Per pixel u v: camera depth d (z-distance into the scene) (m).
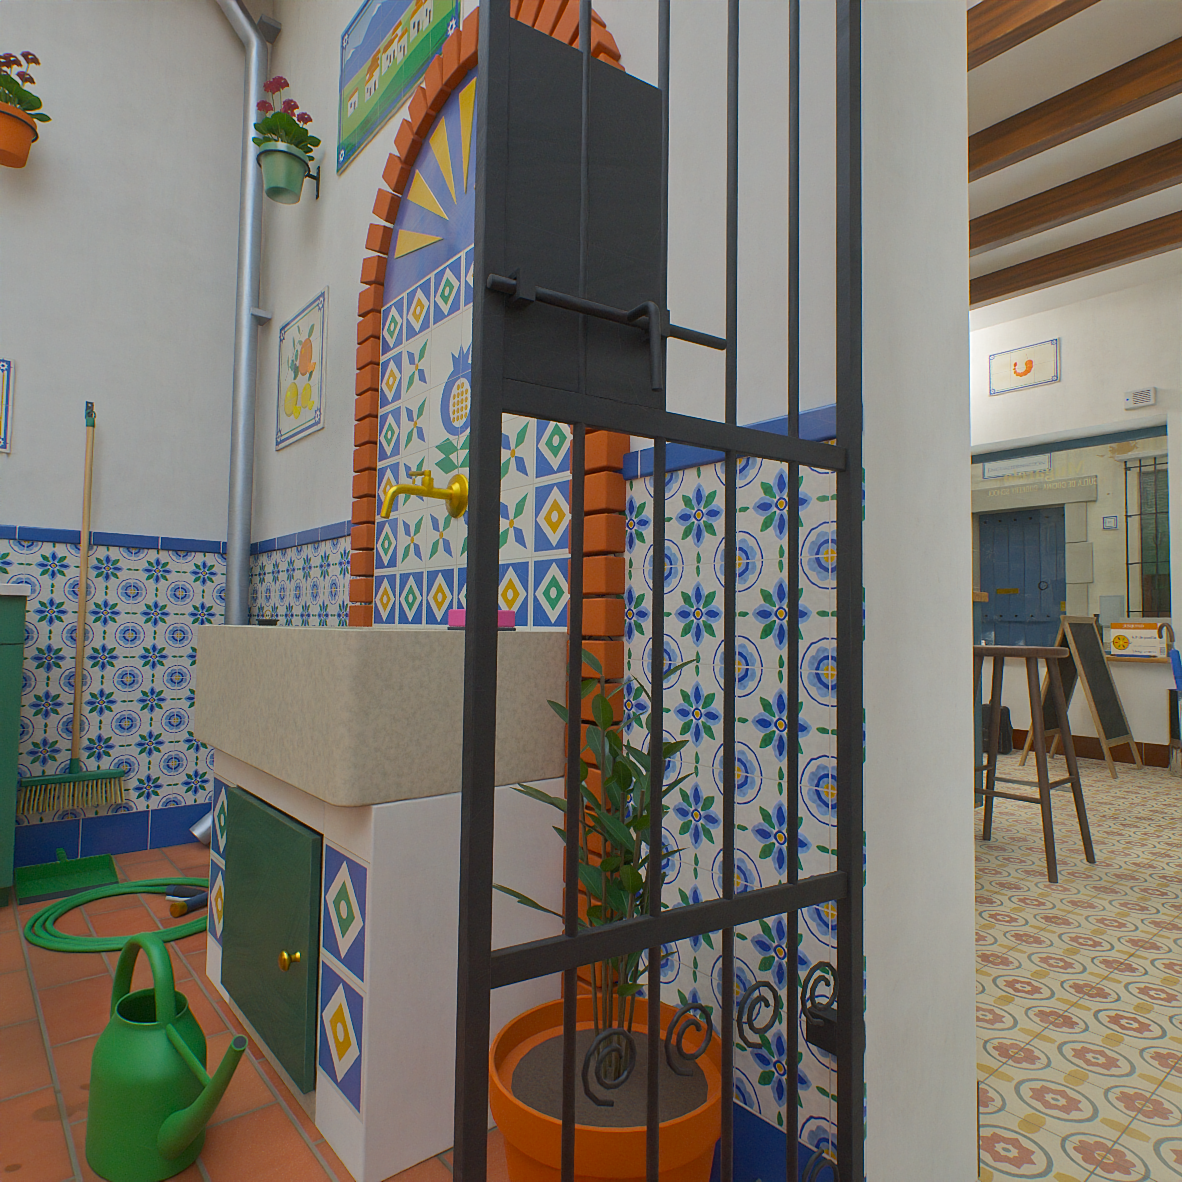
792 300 0.860
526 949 0.655
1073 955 1.877
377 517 1.984
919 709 1.033
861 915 0.874
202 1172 1.096
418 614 1.788
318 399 2.407
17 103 2.392
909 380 1.040
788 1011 0.824
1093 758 4.809
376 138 2.167
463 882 0.633
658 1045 0.725
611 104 0.734
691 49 1.225
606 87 0.732
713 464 1.139
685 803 1.153
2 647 2.046
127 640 2.605
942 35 1.133
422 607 1.775
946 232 1.124
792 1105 0.817
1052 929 2.039
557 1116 0.872
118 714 2.582
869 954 0.936
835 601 0.973
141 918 2.022
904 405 1.029
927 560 1.059
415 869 1.127
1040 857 2.691
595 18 1.373
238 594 2.717
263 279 2.933
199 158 2.803
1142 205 3.856
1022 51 2.846
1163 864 2.630
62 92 2.537
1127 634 4.776
